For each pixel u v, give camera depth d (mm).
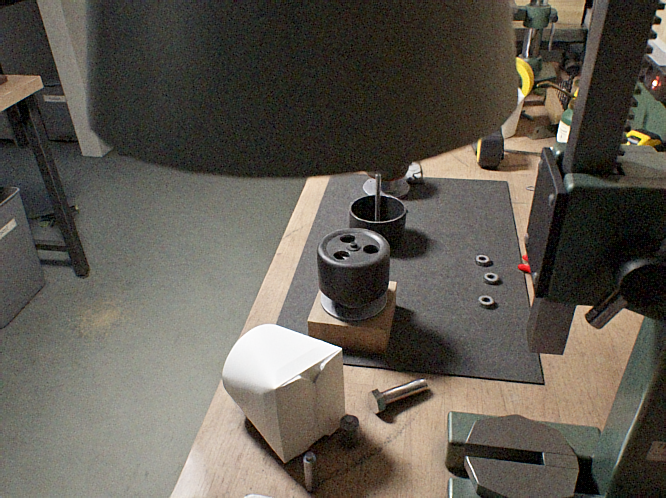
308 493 570
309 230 976
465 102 157
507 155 1195
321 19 135
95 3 159
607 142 341
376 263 673
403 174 1028
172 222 2577
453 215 996
